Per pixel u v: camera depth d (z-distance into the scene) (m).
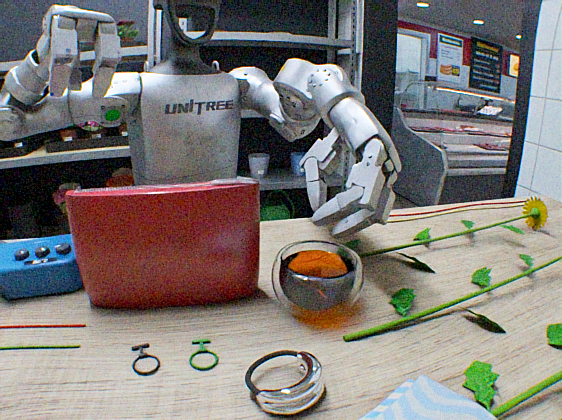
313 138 2.376
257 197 0.316
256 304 0.333
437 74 5.424
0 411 0.182
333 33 2.117
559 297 0.319
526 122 0.905
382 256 0.430
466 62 5.519
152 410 0.204
